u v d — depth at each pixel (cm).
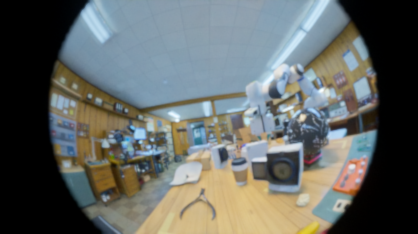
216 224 10.9
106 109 122.7
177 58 128.5
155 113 371.7
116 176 86.7
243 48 127.9
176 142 572.9
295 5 33.7
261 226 7.3
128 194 78.4
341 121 58.2
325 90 120.3
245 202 17.6
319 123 17.8
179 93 246.5
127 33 54.9
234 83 245.2
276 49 126.0
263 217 9.8
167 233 6.3
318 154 18.9
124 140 154.7
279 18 64.4
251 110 47.4
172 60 129.7
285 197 13.1
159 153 252.7
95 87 91.9
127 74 119.0
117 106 159.2
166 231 6.8
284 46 115.2
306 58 135.7
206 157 53.6
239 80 232.5
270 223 7.1
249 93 48.6
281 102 316.2
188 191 27.9
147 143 295.4
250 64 171.1
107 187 47.5
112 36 44.0
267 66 179.5
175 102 293.7
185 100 296.6
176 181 36.4
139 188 114.6
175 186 31.8
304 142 20.9
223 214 14.4
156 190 130.7
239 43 117.3
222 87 258.4
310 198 7.1
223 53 136.3
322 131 16.5
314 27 50.3
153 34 75.1
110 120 142.0
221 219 12.5
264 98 49.8
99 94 107.6
